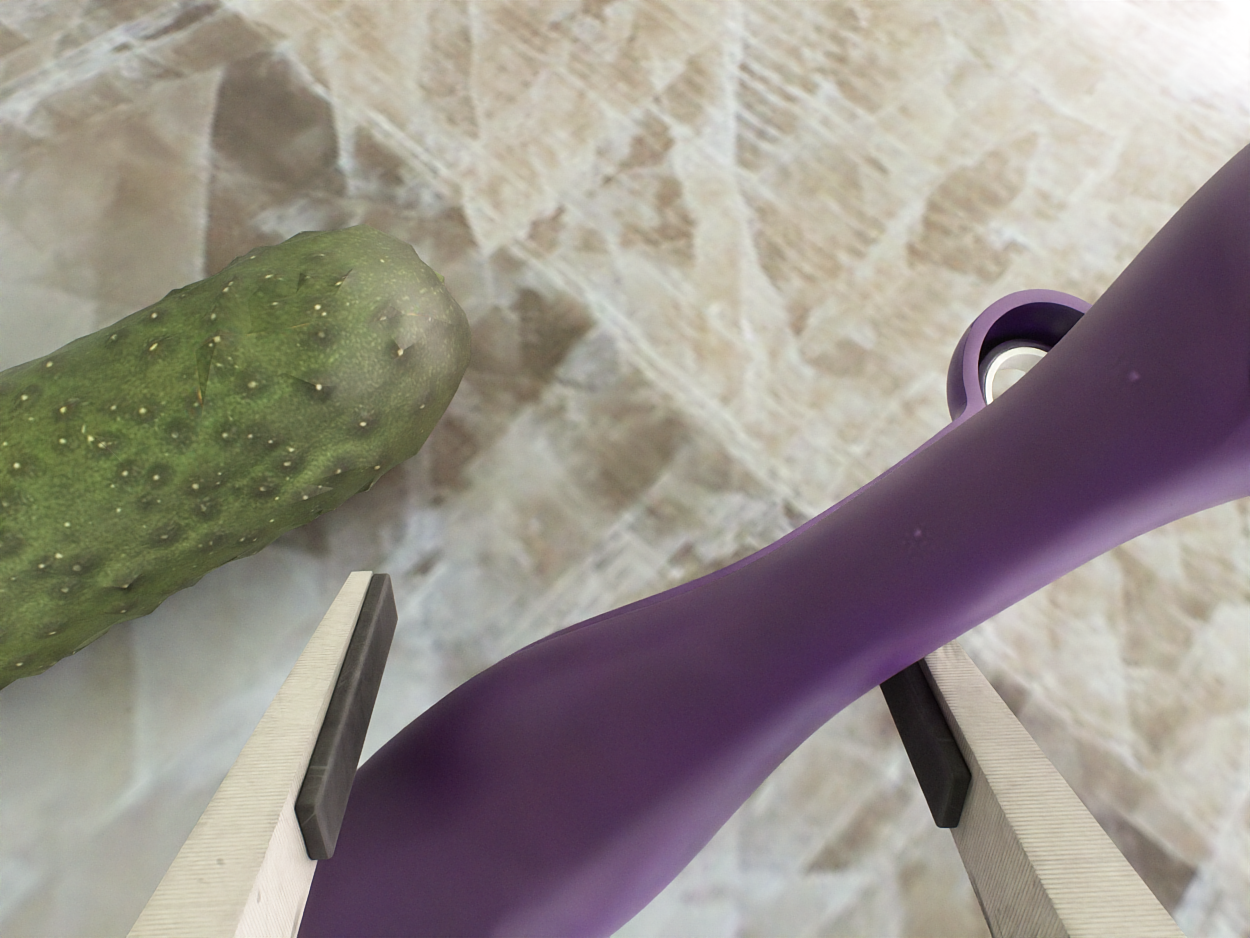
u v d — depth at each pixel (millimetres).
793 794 166
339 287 146
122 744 159
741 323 207
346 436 150
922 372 206
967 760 77
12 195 204
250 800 72
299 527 178
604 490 187
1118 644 183
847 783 167
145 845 153
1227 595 190
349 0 237
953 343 210
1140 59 254
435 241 209
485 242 210
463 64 232
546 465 188
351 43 231
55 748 158
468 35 236
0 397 135
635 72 236
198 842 68
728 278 212
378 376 149
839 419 199
